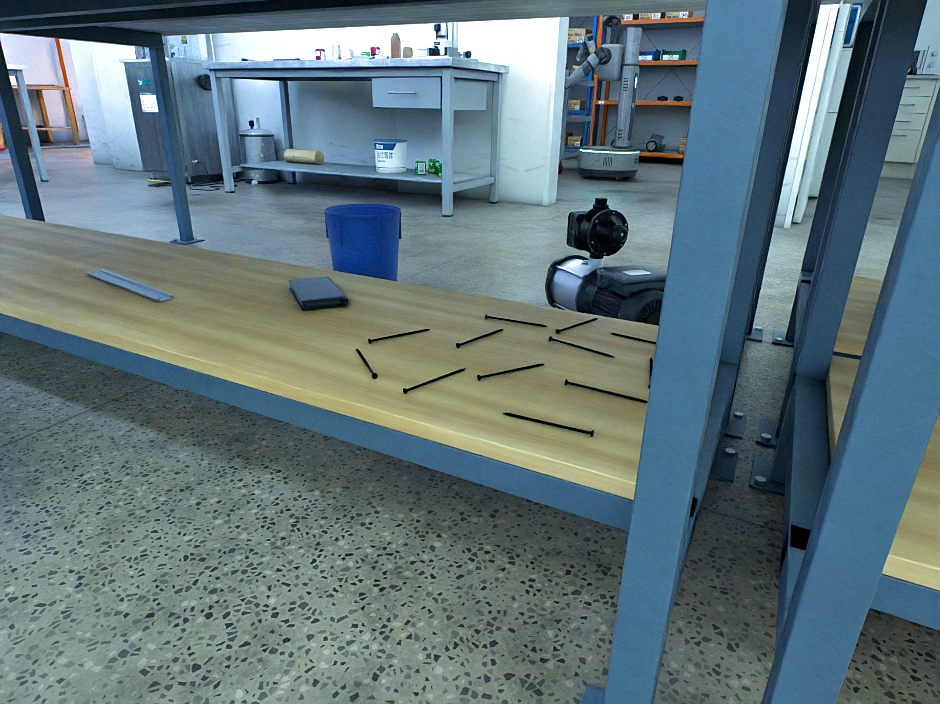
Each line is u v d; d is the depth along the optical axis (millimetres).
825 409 827
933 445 699
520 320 1081
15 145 1984
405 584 782
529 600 760
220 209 3451
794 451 723
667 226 3207
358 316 1085
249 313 1090
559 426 717
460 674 660
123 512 907
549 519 910
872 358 357
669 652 691
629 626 506
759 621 736
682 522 451
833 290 872
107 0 1349
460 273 2233
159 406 1223
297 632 708
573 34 6881
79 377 1343
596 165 5128
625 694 533
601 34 6637
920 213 323
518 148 3768
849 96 1387
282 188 4337
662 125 7154
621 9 1554
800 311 1231
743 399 1301
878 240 2957
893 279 343
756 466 1045
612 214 1593
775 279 2235
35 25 1734
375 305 1146
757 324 1760
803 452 721
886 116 778
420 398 787
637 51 4917
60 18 1675
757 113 343
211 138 4508
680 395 419
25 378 1333
